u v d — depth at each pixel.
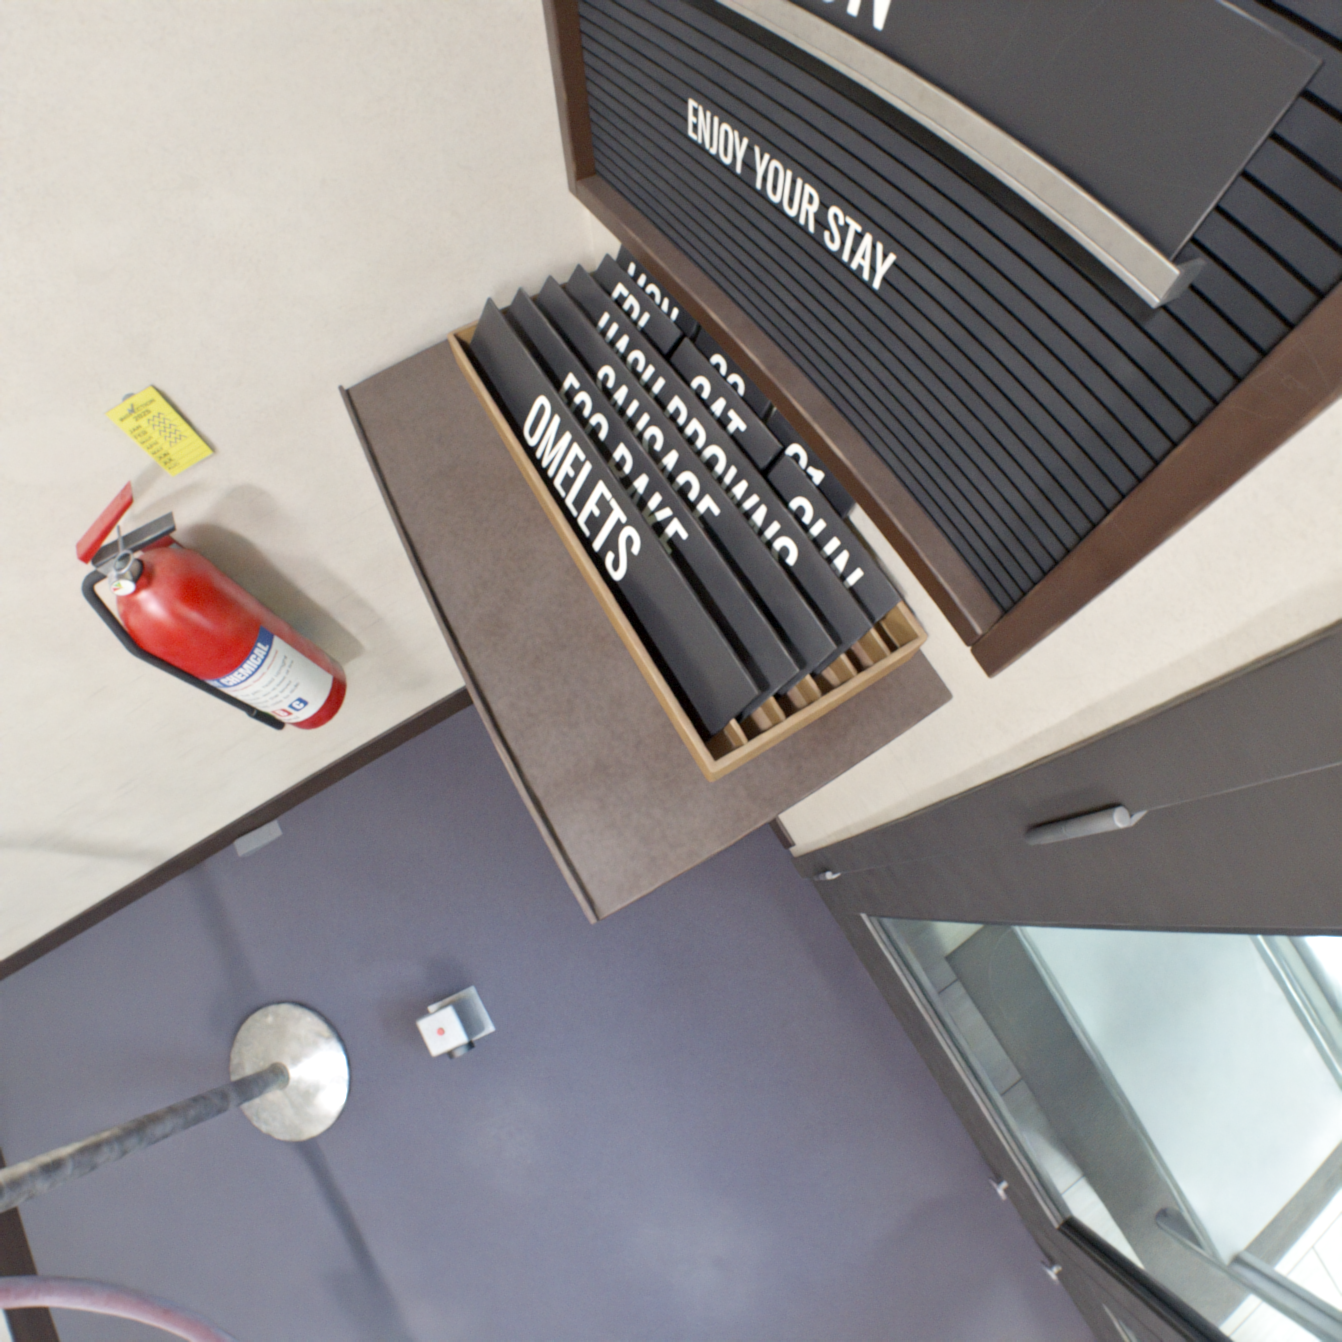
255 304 0.508
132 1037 1.250
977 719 0.480
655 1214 1.157
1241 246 0.155
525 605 0.522
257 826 1.418
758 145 0.329
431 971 1.331
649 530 0.464
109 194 0.364
